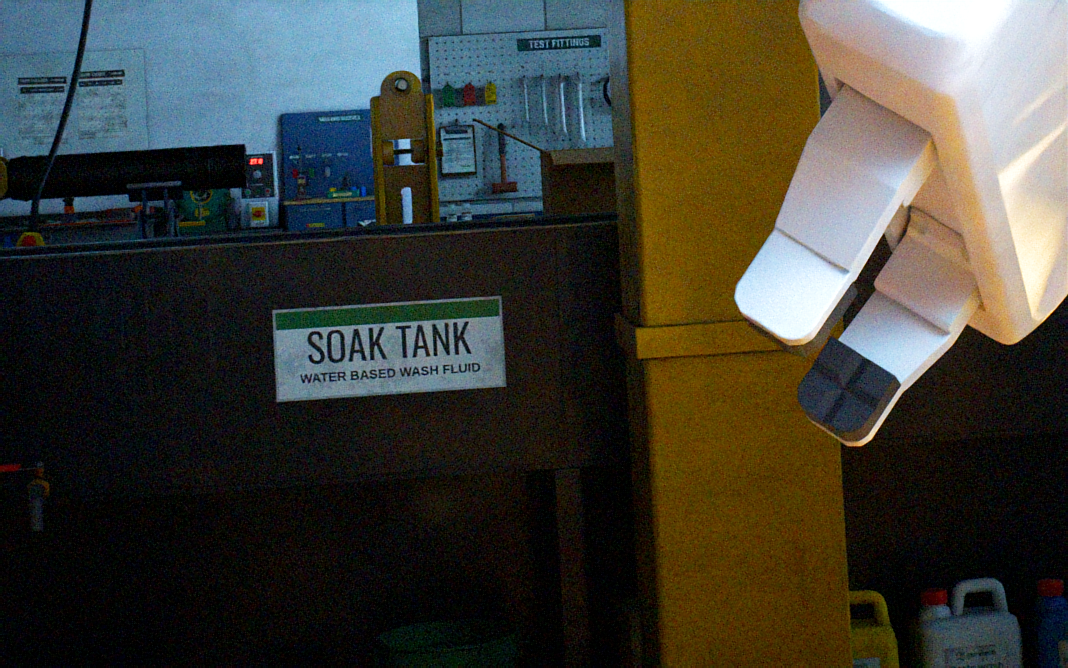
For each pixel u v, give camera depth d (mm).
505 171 12244
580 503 4580
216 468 4508
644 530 4118
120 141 16149
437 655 4591
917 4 472
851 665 4015
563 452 4576
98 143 16133
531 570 4952
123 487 4489
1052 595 4792
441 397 4557
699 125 4026
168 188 7270
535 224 4977
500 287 4578
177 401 4506
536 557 4954
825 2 479
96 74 16152
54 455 4479
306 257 4543
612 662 4960
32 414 4478
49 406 4482
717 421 4007
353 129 16297
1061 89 541
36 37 16138
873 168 504
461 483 4945
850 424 583
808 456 4020
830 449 4024
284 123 16252
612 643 4962
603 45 12385
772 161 4036
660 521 3990
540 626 4949
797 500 4015
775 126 4039
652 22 4026
